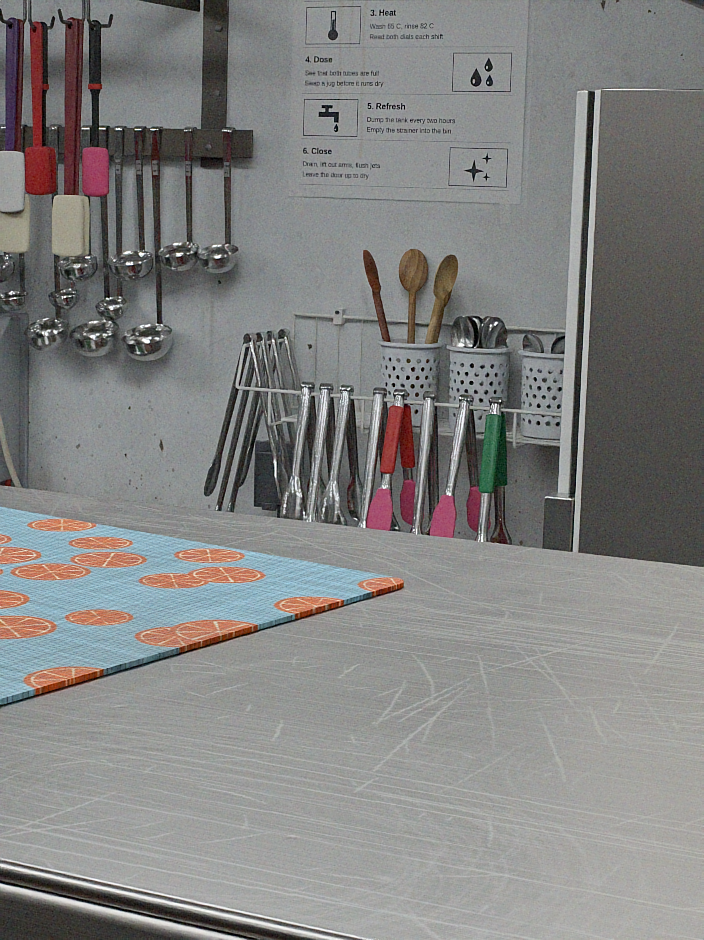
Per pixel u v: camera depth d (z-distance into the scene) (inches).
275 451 123.29
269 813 13.30
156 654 17.42
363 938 11.15
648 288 85.64
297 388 127.78
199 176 131.25
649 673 17.50
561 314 121.09
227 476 127.63
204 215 131.48
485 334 120.17
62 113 135.45
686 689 16.97
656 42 116.07
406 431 118.23
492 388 118.60
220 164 130.05
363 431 118.72
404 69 123.42
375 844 12.74
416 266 123.73
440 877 12.17
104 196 133.40
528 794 13.89
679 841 12.97
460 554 22.89
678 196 84.47
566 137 119.38
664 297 85.37
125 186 133.96
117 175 132.50
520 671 17.43
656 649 18.43
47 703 15.89
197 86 130.39
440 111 122.72
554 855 12.63
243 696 16.30
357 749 14.88
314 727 15.44
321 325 128.66
